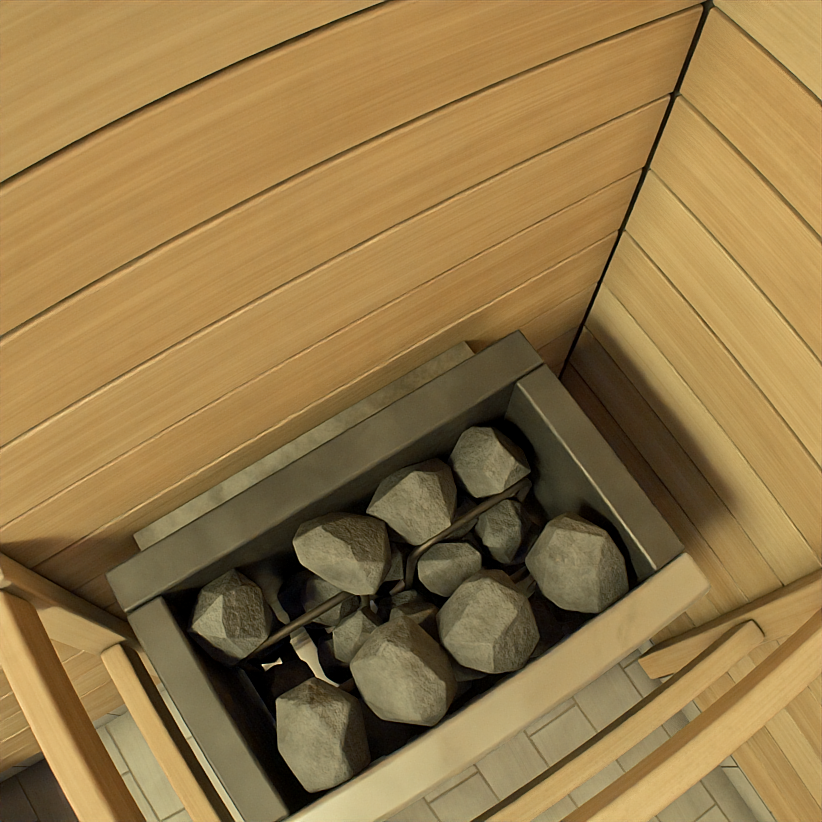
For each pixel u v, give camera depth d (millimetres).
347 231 505
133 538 700
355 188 472
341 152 443
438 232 572
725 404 759
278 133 394
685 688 794
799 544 752
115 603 813
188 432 602
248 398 614
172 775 757
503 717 585
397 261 574
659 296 769
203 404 580
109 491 603
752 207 586
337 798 560
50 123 304
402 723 671
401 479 684
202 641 628
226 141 378
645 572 650
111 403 506
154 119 338
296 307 546
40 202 337
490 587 620
